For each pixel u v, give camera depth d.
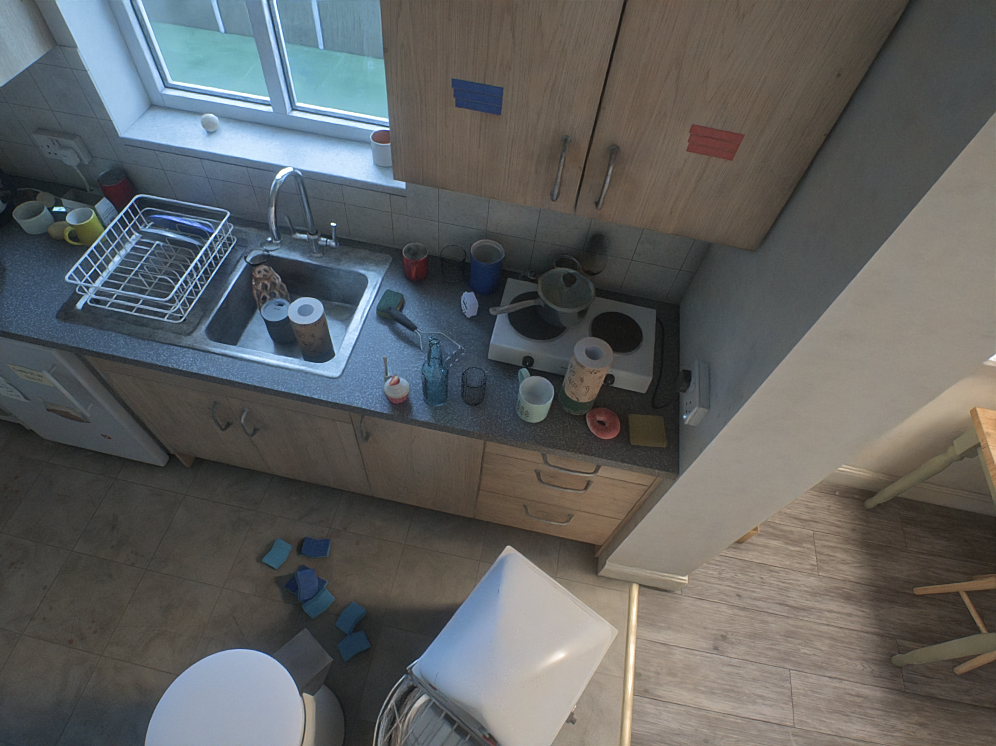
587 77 0.968
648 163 1.081
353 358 1.558
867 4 0.799
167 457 2.234
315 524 2.195
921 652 1.944
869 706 1.992
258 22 1.470
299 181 1.528
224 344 1.543
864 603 2.205
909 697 2.019
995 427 1.834
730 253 1.399
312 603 1.968
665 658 2.031
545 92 1.005
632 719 1.911
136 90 1.670
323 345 1.634
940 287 0.804
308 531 2.177
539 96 1.013
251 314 1.800
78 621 1.922
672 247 1.609
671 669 2.012
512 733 1.160
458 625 1.326
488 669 1.204
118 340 1.522
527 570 1.412
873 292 0.836
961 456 1.982
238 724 1.229
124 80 1.615
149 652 1.892
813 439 1.183
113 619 1.937
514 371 1.581
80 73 1.490
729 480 1.399
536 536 2.248
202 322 1.578
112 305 1.592
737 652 2.063
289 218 1.670
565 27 0.908
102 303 1.593
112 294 1.611
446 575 2.131
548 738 1.230
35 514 2.113
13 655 1.843
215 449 2.039
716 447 1.282
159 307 1.602
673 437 1.505
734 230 1.168
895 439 2.171
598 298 1.665
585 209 1.197
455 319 1.668
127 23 1.534
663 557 1.936
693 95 0.959
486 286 1.696
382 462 1.840
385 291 1.666
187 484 2.237
